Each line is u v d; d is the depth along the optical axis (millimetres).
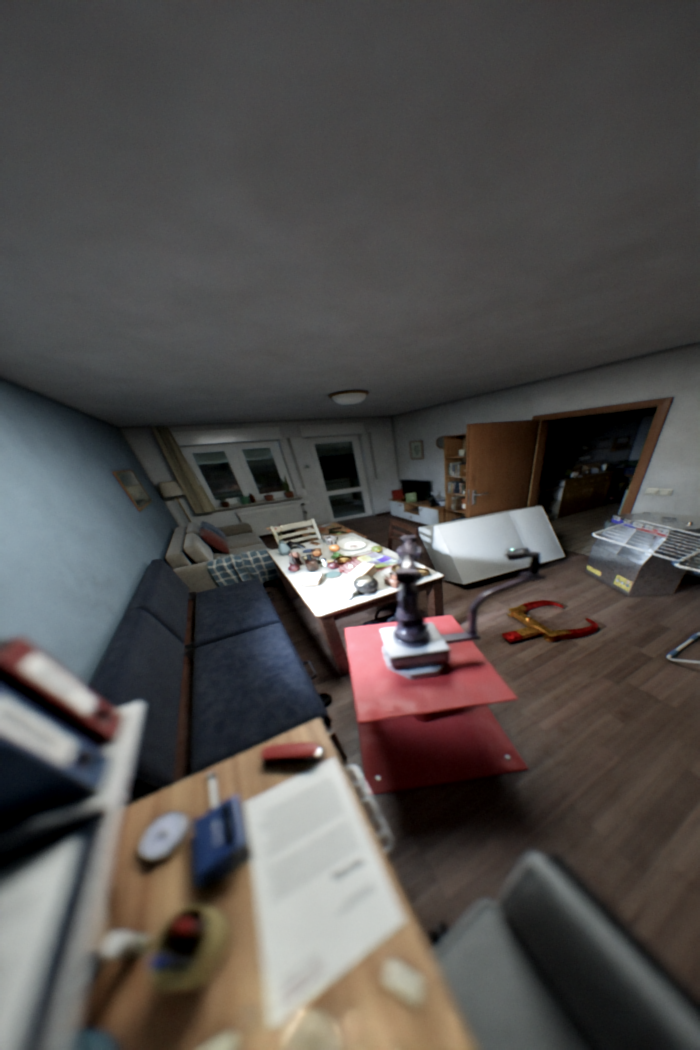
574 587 2316
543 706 1337
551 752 1143
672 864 828
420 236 644
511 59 354
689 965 673
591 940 370
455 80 370
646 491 2264
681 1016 313
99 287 724
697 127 456
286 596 2583
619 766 1076
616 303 1091
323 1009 391
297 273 738
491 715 1307
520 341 1442
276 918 471
